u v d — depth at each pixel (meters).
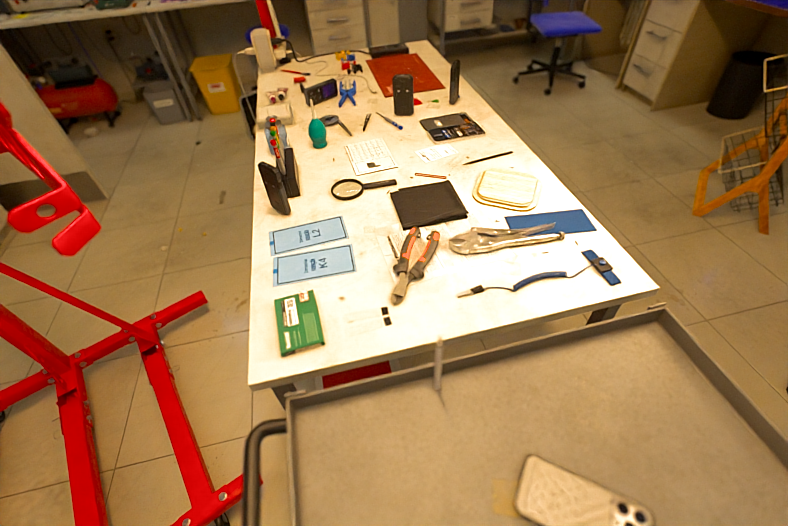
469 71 3.498
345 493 0.506
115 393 1.496
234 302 1.780
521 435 0.544
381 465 0.528
